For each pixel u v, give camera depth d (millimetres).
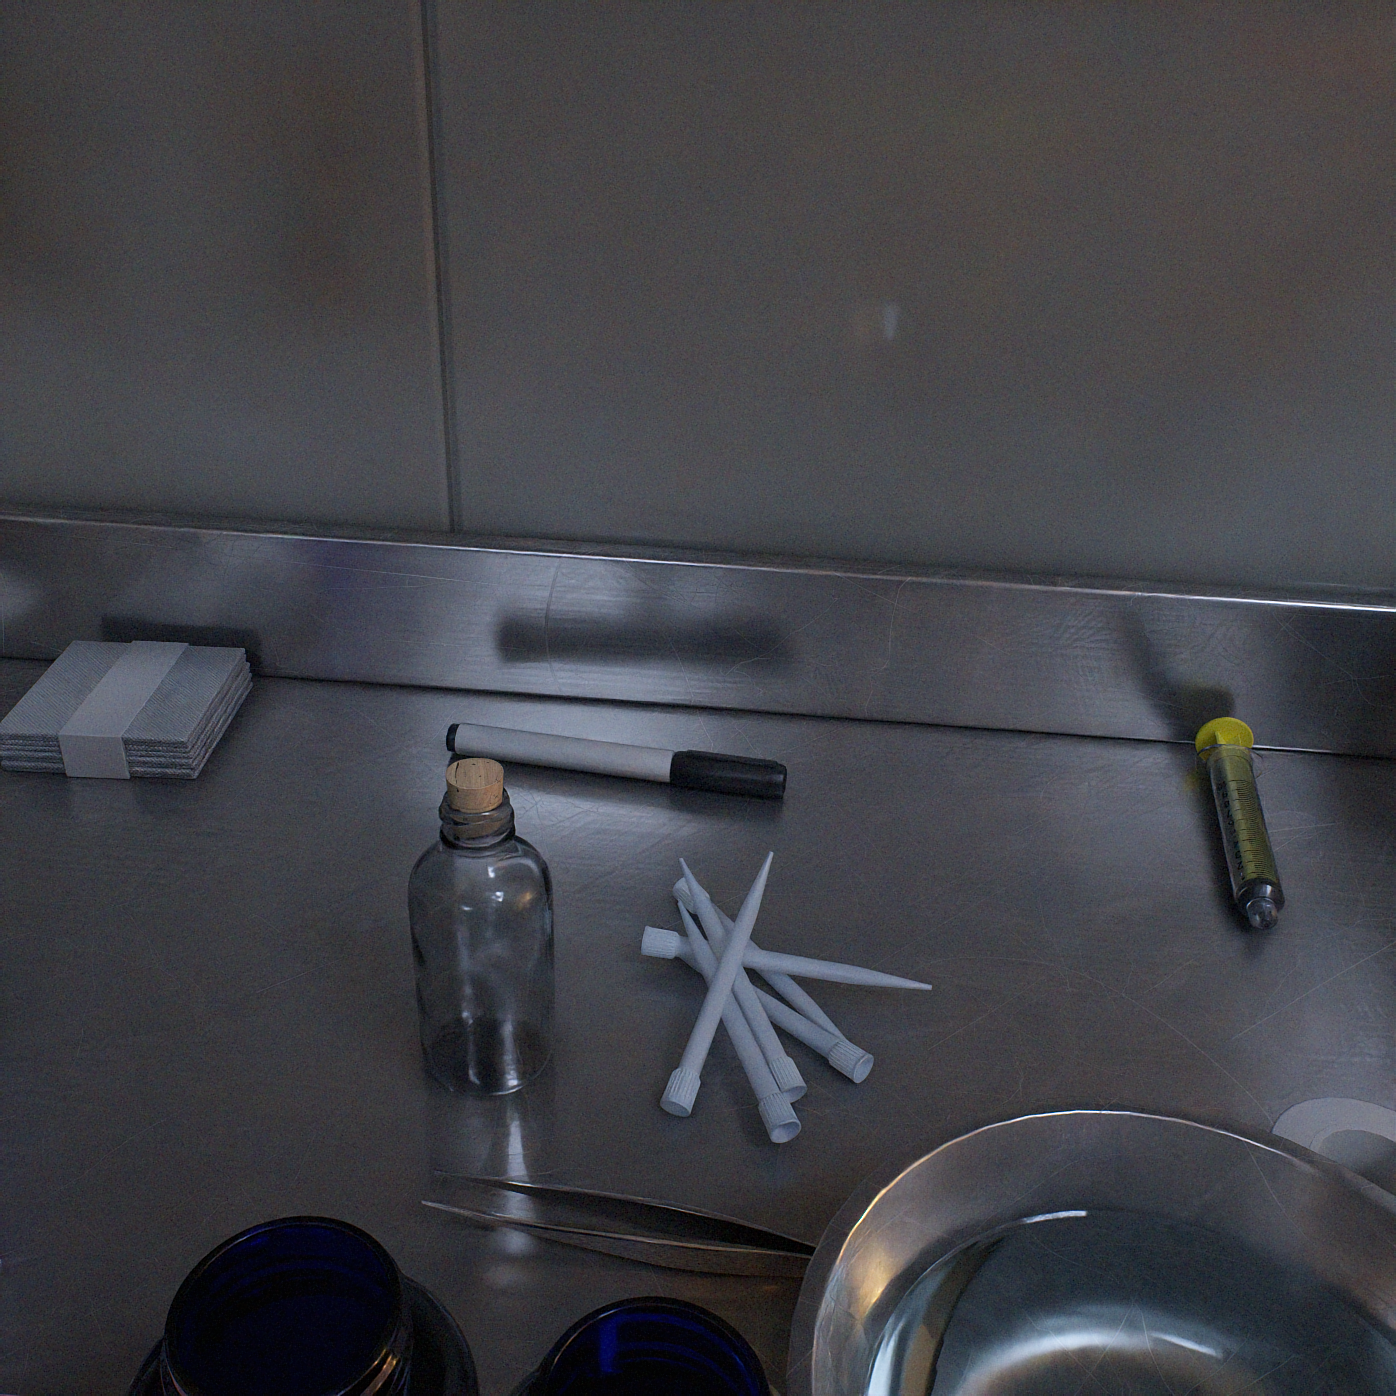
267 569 567
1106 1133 318
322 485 564
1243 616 546
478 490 560
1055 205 489
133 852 485
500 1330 330
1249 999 443
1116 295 503
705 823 515
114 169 506
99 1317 329
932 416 531
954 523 552
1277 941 469
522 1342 328
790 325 517
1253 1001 442
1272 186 480
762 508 555
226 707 556
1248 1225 314
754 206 496
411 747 552
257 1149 374
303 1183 365
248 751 544
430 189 502
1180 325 507
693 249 506
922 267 503
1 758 533
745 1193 368
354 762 541
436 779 533
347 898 468
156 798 514
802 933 462
